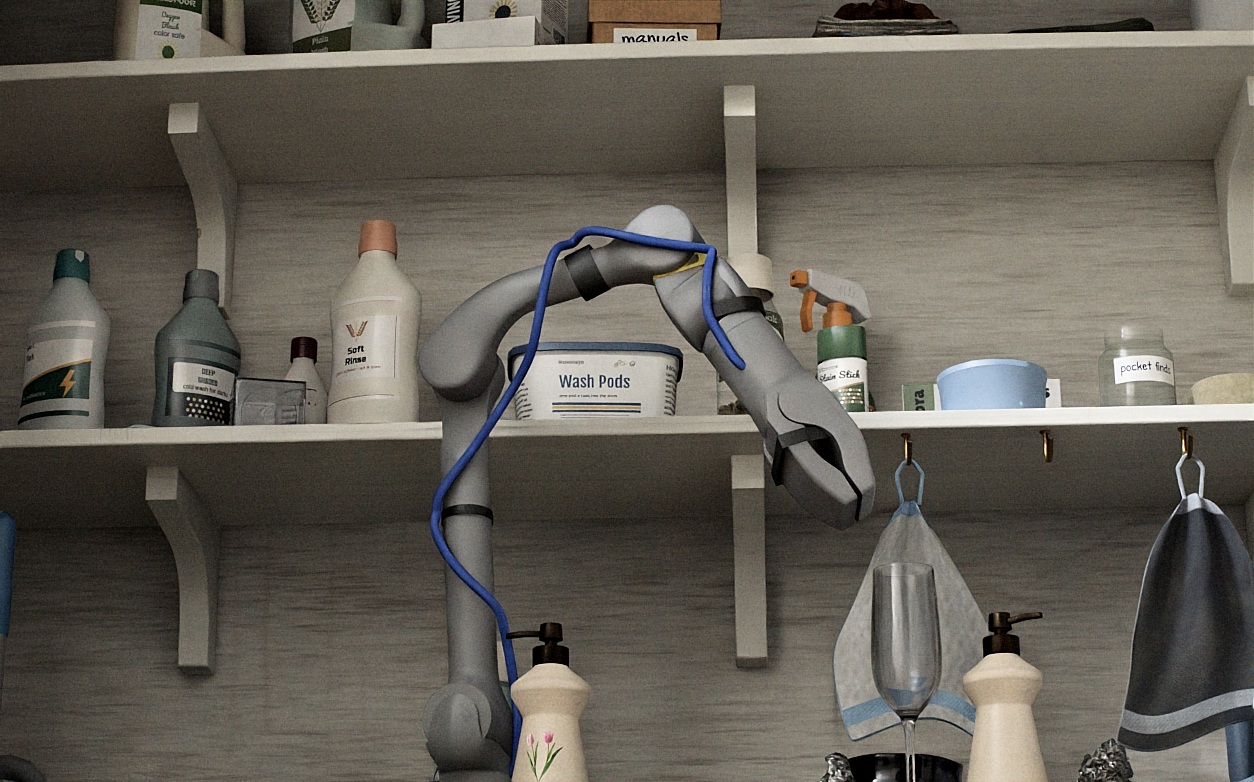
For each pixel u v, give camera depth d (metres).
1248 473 2.682
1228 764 2.601
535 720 2.103
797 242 2.926
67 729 2.785
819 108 2.801
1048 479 2.697
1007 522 2.804
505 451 2.596
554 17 2.823
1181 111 2.805
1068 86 2.747
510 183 2.970
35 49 3.064
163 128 2.838
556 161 2.932
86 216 2.986
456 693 2.248
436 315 2.921
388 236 2.706
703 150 2.905
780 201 2.944
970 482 2.706
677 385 2.877
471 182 2.973
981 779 2.063
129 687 2.797
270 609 2.818
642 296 2.914
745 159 2.818
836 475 2.232
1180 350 2.858
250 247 2.961
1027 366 2.575
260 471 2.657
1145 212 2.915
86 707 2.792
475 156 2.918
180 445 2.573
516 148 2.898
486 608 2.309
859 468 2.236
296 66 2.700
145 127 2.835
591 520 2.831
